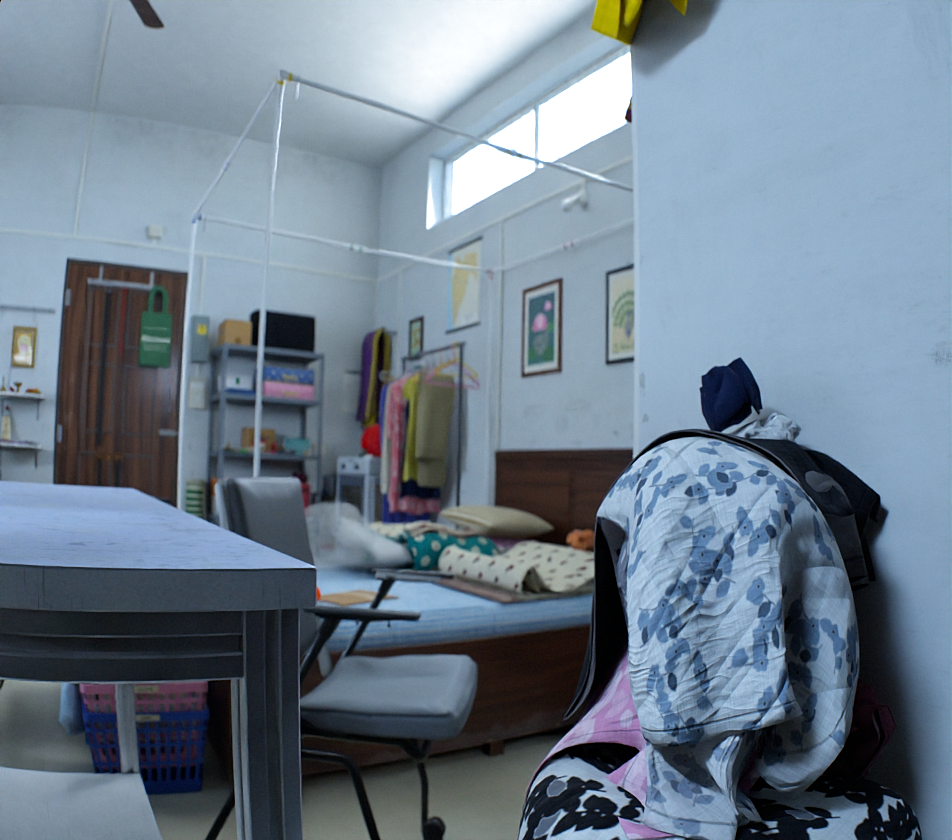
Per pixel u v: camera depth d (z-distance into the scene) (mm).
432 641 2458
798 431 729
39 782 1304
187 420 5207
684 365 923
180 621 470
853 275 711
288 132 5427
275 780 514
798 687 510
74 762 2009
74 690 1866
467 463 4740
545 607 2736
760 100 819
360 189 6054
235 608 484
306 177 5779
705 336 894
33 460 4525
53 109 4568
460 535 3371
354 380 5993
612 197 3641
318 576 3127
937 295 622
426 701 1447
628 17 931
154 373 5069
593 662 653
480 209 4743
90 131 4747
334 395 5891
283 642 514
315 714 1437
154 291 5038
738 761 477
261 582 496
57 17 3439
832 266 735
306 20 3929
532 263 4219
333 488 5567
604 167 3700
